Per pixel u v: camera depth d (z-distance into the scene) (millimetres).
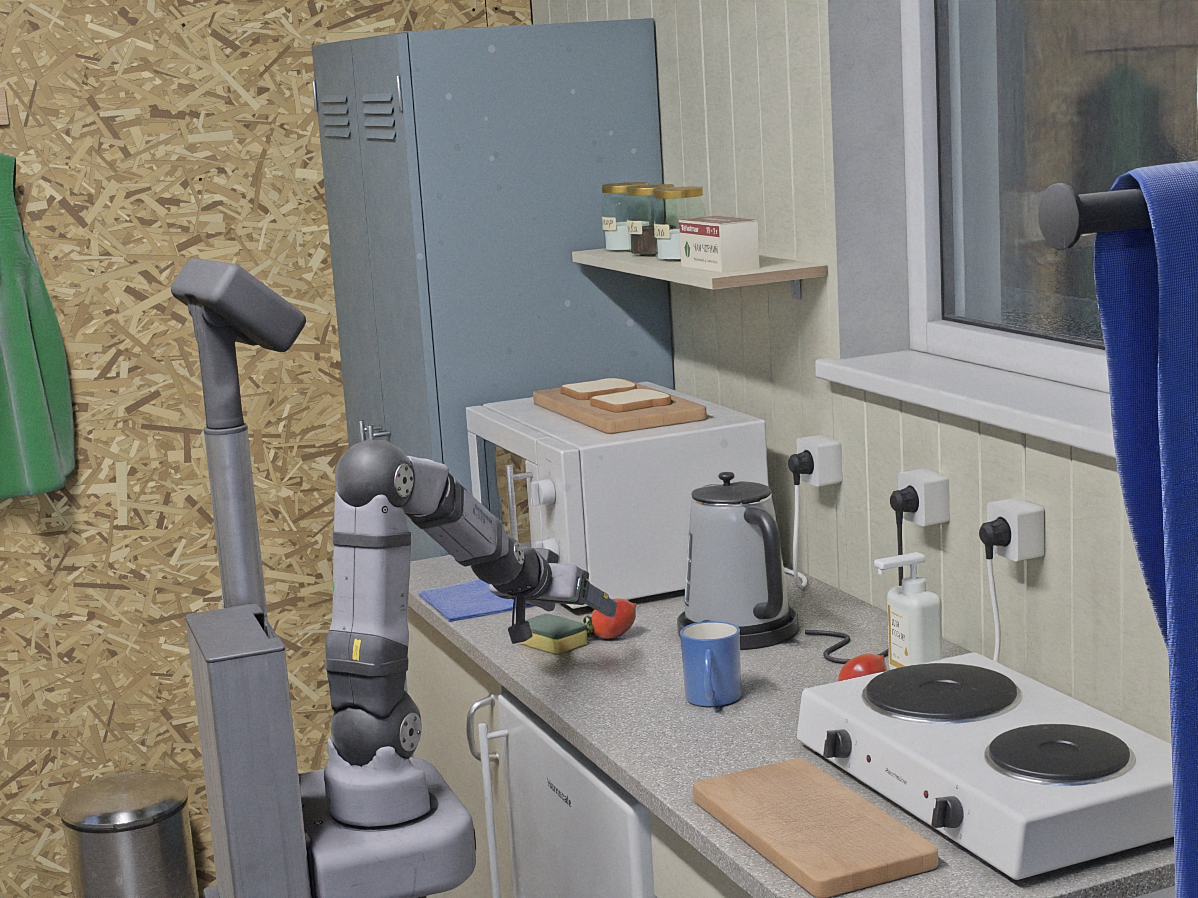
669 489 2836
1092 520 2251
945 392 2469
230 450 2145
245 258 3620
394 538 2089
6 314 3341
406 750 2111
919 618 2387
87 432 3557
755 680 2478
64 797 3665
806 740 2204
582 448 2765
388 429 3441
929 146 2717
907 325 2816
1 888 3646
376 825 2098
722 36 2991
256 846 2018
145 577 3652
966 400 2421
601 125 3209
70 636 3613
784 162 2854
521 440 2915
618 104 3214
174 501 3649
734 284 2717
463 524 2231
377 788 2087
